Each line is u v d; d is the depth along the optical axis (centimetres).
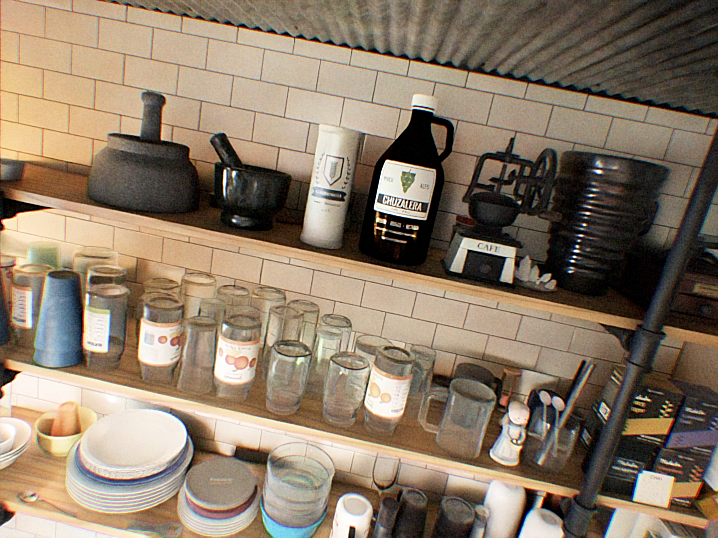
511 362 110.7
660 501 83.3
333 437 86.1
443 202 103.5
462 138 99.9
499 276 80.1
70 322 89.2
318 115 101.8
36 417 124.1
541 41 68.9
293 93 101.2
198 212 92.1
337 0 68.1
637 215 80.0
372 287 109.7
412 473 120.5
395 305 110.3
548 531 99.5
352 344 113.8
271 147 104.4
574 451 95.9
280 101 101.9
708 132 95.0
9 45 104.8
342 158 78.0
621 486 84.4
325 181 79.0
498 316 108.4
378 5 66.5
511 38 71.8
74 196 84.4
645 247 101.5
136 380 90.5
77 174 108.6
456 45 81.6
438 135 100.3
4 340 93.8
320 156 78.8
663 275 71.0
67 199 80.9
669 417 80.5
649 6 50.4
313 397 96.8
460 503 109.0
